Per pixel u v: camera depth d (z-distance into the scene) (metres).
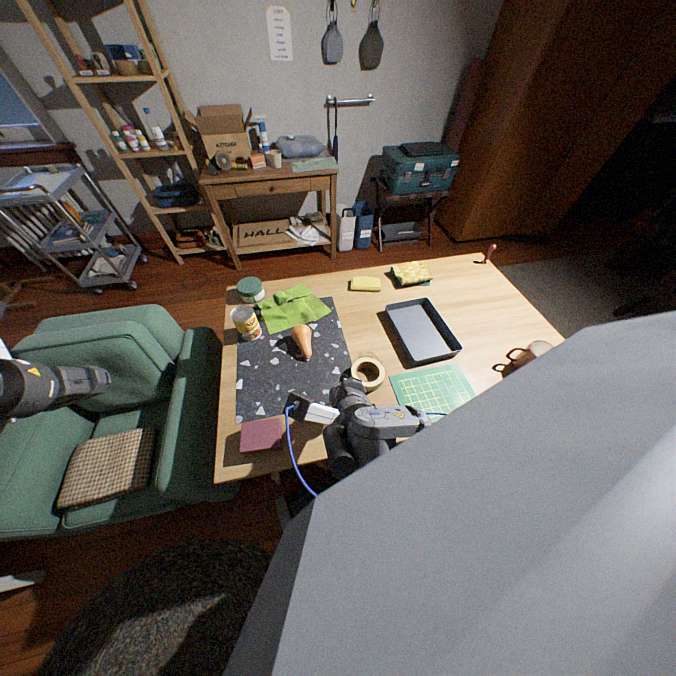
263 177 1.646
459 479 0.064
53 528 0.808
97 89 1.509
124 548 1.083
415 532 0.055
